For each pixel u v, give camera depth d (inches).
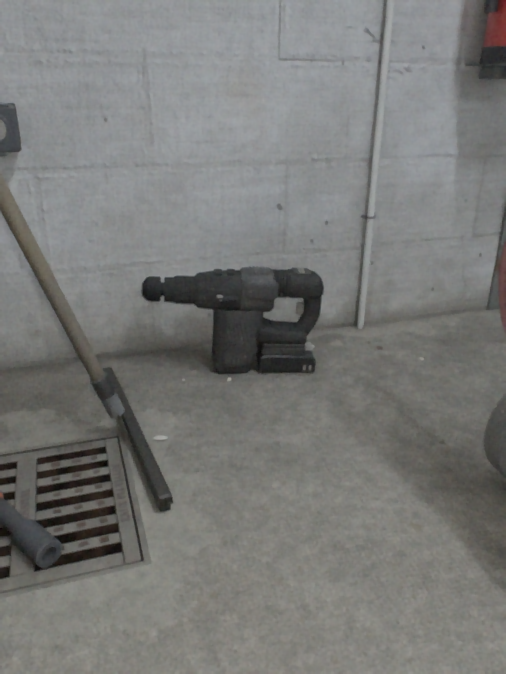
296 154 48.67
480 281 60.12
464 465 37.01
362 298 55.34
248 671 24.08
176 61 43.08
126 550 30.16
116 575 28.61
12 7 38.69
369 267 55.24
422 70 49.24
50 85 41.14
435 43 48.64
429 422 41.56
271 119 46.89
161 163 45.64
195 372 48.12
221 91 44.88
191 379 47.01
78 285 47.37
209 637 25.52
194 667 24.22
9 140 39.19
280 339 46.79
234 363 47.23
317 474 36.01
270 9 43.67
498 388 46.21
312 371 48.23
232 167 47.51
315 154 49.17
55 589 27.79
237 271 45.69
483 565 29.45
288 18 44.12
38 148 42.48
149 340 51.29
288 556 29.86
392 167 51.88
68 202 44.59
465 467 36.82
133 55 42.06
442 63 49.53
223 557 29.75
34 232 44.68
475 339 54.78
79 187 44.42
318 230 52.08
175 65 43.16
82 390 45.20
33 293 46.49
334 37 45.77
